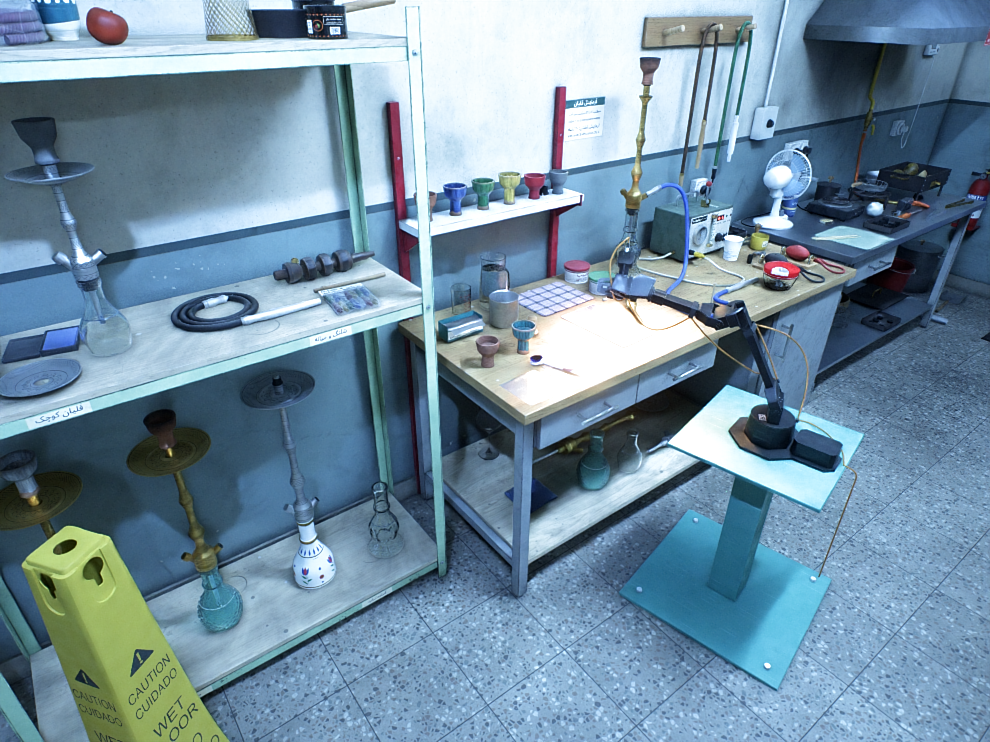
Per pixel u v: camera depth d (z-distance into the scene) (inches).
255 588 81.07
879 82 139.80
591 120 93.16
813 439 70.01
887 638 79.72
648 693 73.22
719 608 82.91
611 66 91.41
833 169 143.19
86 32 54.40
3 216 56.08
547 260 99.45
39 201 57.21
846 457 70.66
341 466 91.27
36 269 59.17
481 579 87.45
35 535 69.04
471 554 91.37
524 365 76.12
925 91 155.14
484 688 73.64
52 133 47.01
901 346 147.13
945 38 104.00
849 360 141.27
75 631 45.10
